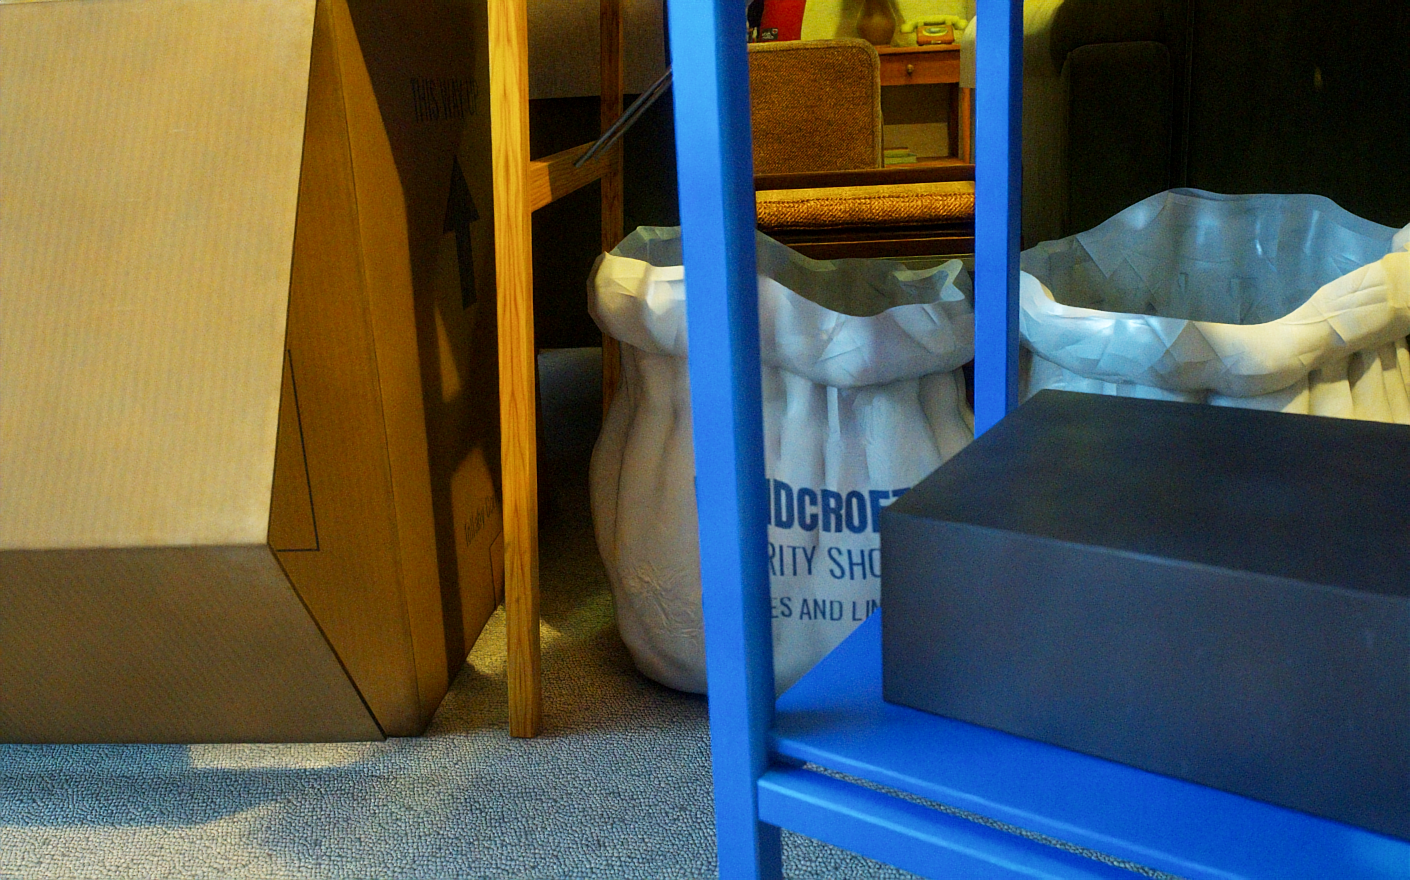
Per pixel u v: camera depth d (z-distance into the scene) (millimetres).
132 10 841
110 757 979
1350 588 445
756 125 2717
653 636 1006
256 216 786
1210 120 1398
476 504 1160
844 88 2685
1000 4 741
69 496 748
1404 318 874
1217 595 471
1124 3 1396
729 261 489
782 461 940
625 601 1030
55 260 794
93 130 818
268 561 739
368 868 819
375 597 951
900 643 561
